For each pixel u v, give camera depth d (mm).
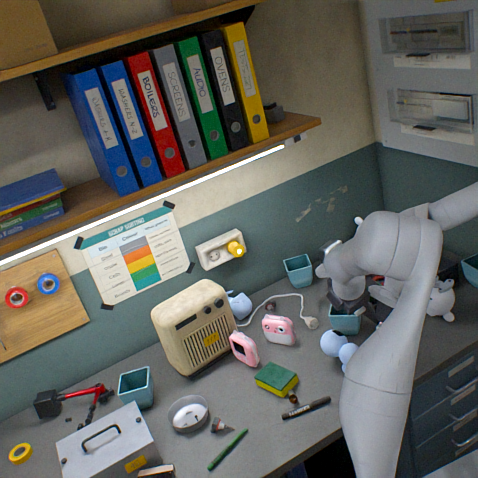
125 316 1642
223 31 1259
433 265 681
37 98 1336
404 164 1787
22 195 1206
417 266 685
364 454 666
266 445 1233
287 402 1337
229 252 1684
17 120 1331
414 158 1729
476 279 1508
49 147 1385
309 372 1414
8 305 1412
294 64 1634
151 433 1362
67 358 1597
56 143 1390
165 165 1280
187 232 1648
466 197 1100
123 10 1363
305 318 1594
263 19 1543
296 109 1687
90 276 1549
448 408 1519
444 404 1504
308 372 1415
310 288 1772
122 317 1638
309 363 1445
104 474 1201
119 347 1666
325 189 1840
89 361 1634
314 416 1274
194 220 1646
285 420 1286
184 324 1432
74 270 1521
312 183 1807
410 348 678
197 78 1248
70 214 1237
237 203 1697
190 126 1278
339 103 1755
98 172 1446
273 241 1809
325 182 1831
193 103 1280
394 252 682
